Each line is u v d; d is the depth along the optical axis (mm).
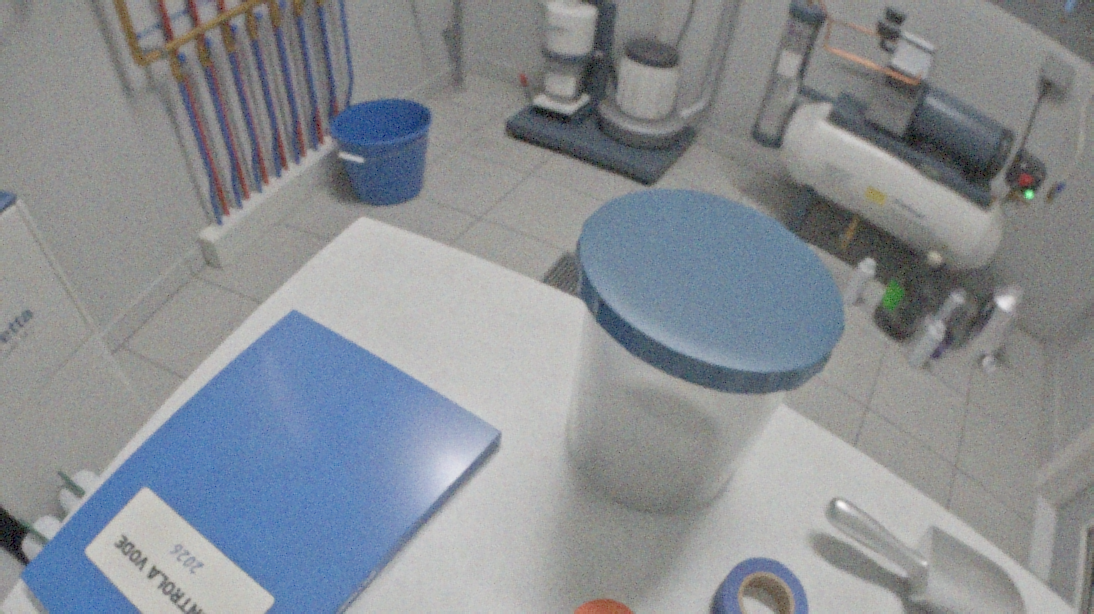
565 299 526
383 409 470
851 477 466
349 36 1551
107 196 1292
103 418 1148
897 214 1398
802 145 1415
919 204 1330
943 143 1180
